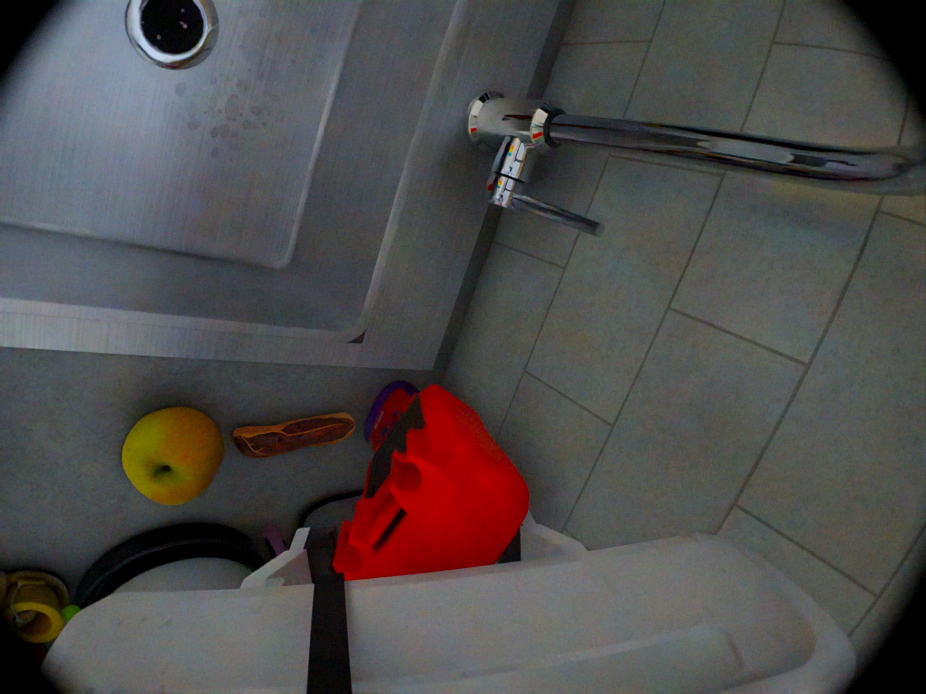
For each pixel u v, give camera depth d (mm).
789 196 271
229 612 114
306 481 453
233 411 375
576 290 389
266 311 388
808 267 262
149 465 291
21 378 269
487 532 151
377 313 420
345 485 487
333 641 95
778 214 276
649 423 333
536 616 110
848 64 241
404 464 178
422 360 478
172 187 423
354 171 436
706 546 130
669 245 331
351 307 425
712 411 300
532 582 123
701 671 91
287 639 105
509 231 452
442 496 151
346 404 443
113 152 380
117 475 334
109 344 296
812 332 258
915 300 217
